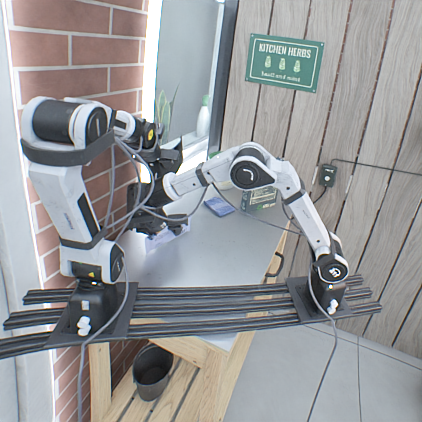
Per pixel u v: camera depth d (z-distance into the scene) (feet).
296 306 1.872
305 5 3.295
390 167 3.413
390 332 3.954
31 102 1.053
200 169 1.656
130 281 1.932
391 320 3.900
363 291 2.113
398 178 3.410
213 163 1.631
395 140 3.322
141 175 2.814
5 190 1.519
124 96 2.321
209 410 1.848
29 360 1.937
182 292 1.861
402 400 3.531
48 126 1.039
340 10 3.182
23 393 2.021
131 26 2.191
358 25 3.159
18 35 1.395
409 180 3.370
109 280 1.409
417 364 4.002
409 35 3.005
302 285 2.061
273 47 3.535
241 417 3.112
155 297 1.816
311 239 1.745
